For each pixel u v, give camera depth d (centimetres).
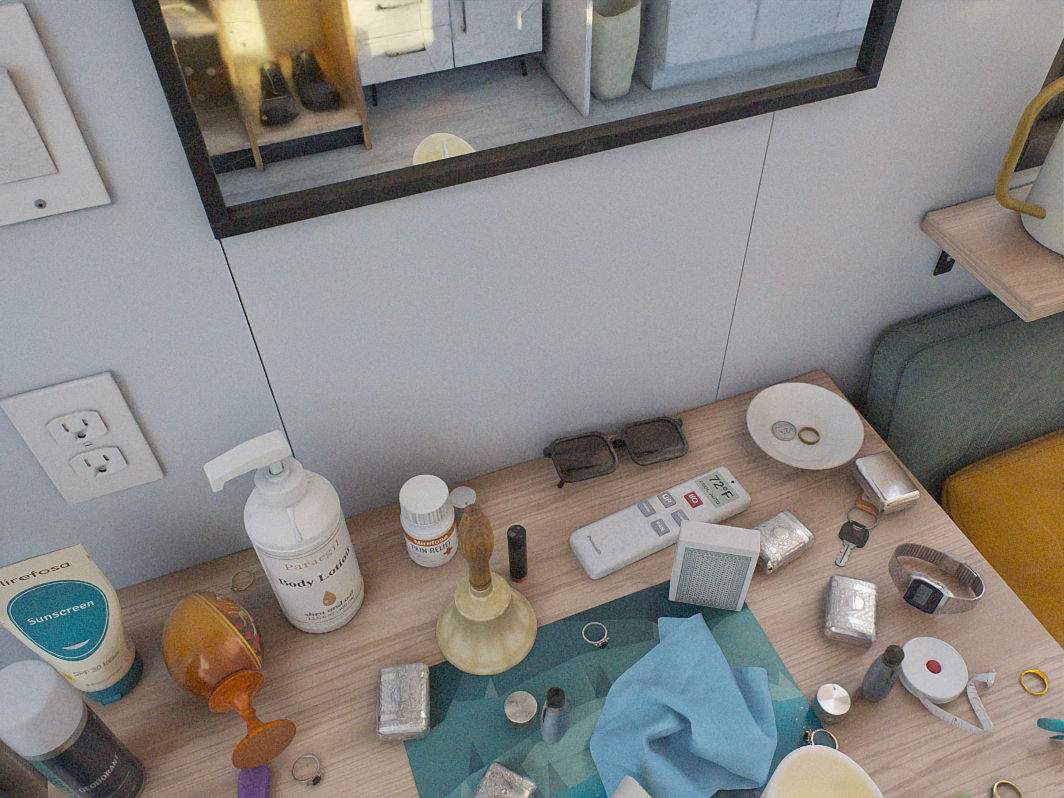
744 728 64.0
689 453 84.9
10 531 66.8
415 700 66.4
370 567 76.8
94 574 61.7
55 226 51.8
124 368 60.4
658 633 72.2
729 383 88.1
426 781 64.5
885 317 90.1
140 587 75.8
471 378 73.8
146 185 52.1
